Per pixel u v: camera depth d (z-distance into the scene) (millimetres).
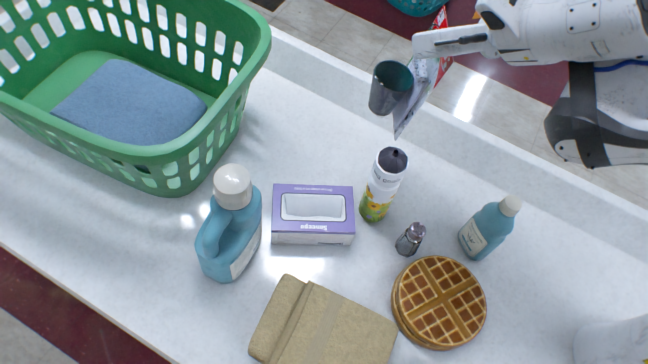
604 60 520
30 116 704
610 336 802
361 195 1003
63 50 1089
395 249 943
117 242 884
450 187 1041
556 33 506
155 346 792
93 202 922
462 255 953
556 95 2420
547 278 947
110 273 850
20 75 1011
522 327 885
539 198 1027
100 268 853
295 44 1119
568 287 942
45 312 1560
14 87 1005
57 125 696
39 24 1013
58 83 1067
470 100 2328
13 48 977
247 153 1028
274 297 824
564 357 863
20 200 907
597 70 517
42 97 1041
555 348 871
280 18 2496
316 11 2561
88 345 1521
